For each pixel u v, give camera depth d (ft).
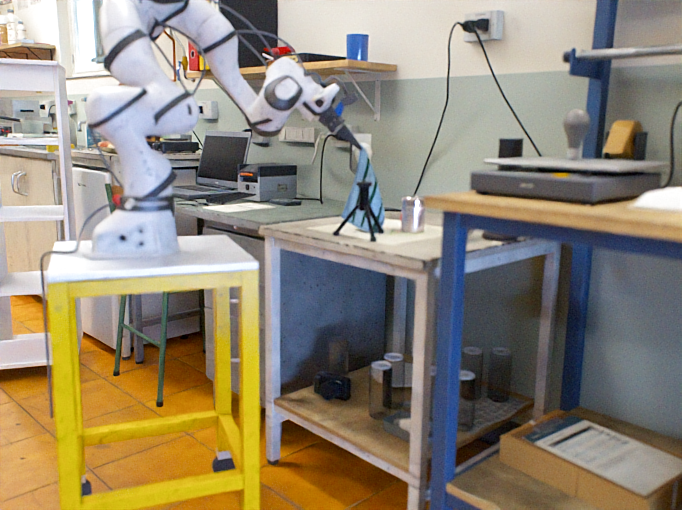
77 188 9.769
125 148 4.856
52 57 14.629
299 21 8.581
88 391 8.396
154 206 4.970
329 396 6.408
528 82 6.312
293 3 8.623
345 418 6.097
